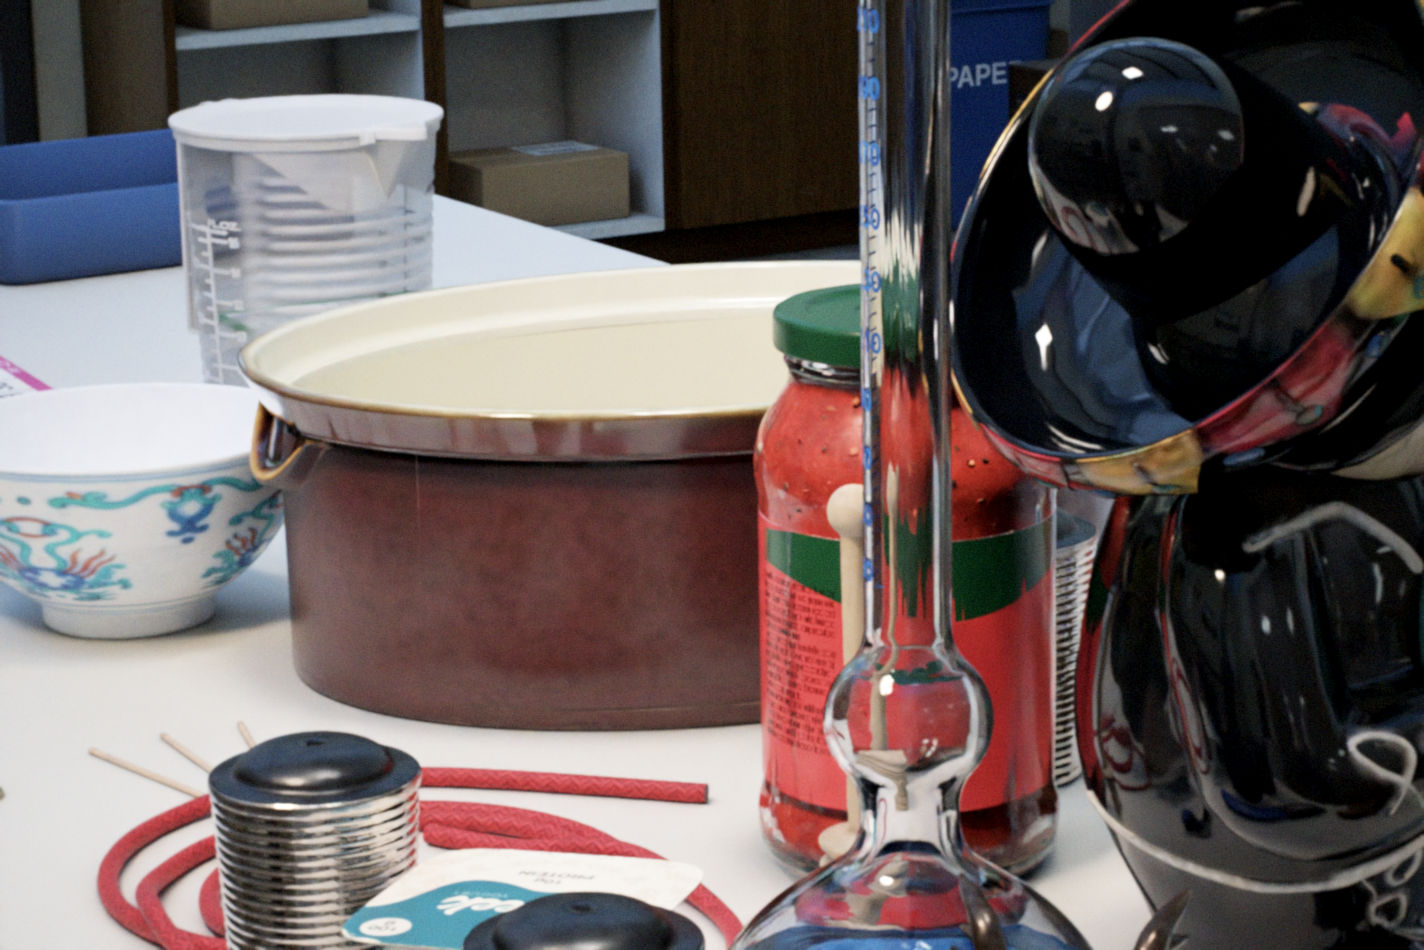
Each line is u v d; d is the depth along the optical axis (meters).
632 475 1.014
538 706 1.033
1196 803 0.790
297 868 0.774
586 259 1.741
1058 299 0.829
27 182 1.860
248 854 0.777
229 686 1.083
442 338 1.164
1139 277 0.768
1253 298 0.766
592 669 1.028
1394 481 0.791
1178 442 0.743
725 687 1.033
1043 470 0.771
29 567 1.109
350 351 1.141
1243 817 0.768
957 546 0.875
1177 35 0.828
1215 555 0.770
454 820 0.952
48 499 1.090
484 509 1.021
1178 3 0.823
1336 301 0.763
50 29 5.425
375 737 1.033
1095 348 0.816
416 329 1.164
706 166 5.634
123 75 5.308
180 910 0.902
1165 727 0.791
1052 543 0.900
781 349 0.888
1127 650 0.800
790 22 5.661
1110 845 0.936
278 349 1.109
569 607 1.024
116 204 1.714
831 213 5.854
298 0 5.296
